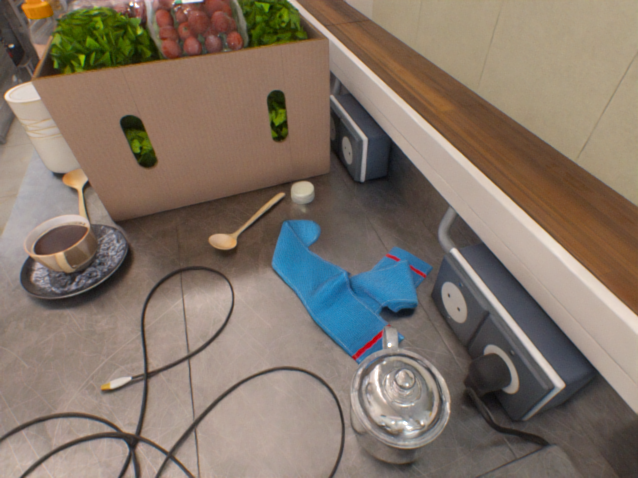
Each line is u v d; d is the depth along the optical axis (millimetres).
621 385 309
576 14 1209
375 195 654
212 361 442
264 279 527
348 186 673
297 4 933
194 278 530
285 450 375
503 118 516
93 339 465
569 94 1300
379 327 467
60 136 660
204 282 525
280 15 545
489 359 374
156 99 506
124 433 380
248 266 545
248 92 544
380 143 630
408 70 635
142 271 541
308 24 581
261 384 422
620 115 1156
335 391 416
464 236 501
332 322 470
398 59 670
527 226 368
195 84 511
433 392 322
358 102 707
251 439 382
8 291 519
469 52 1719
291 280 520
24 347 459
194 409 404
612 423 346
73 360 446
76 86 464
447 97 563
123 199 590
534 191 404
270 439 382
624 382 306
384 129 618
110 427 393
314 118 611
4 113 2630
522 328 367
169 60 481
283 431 387
